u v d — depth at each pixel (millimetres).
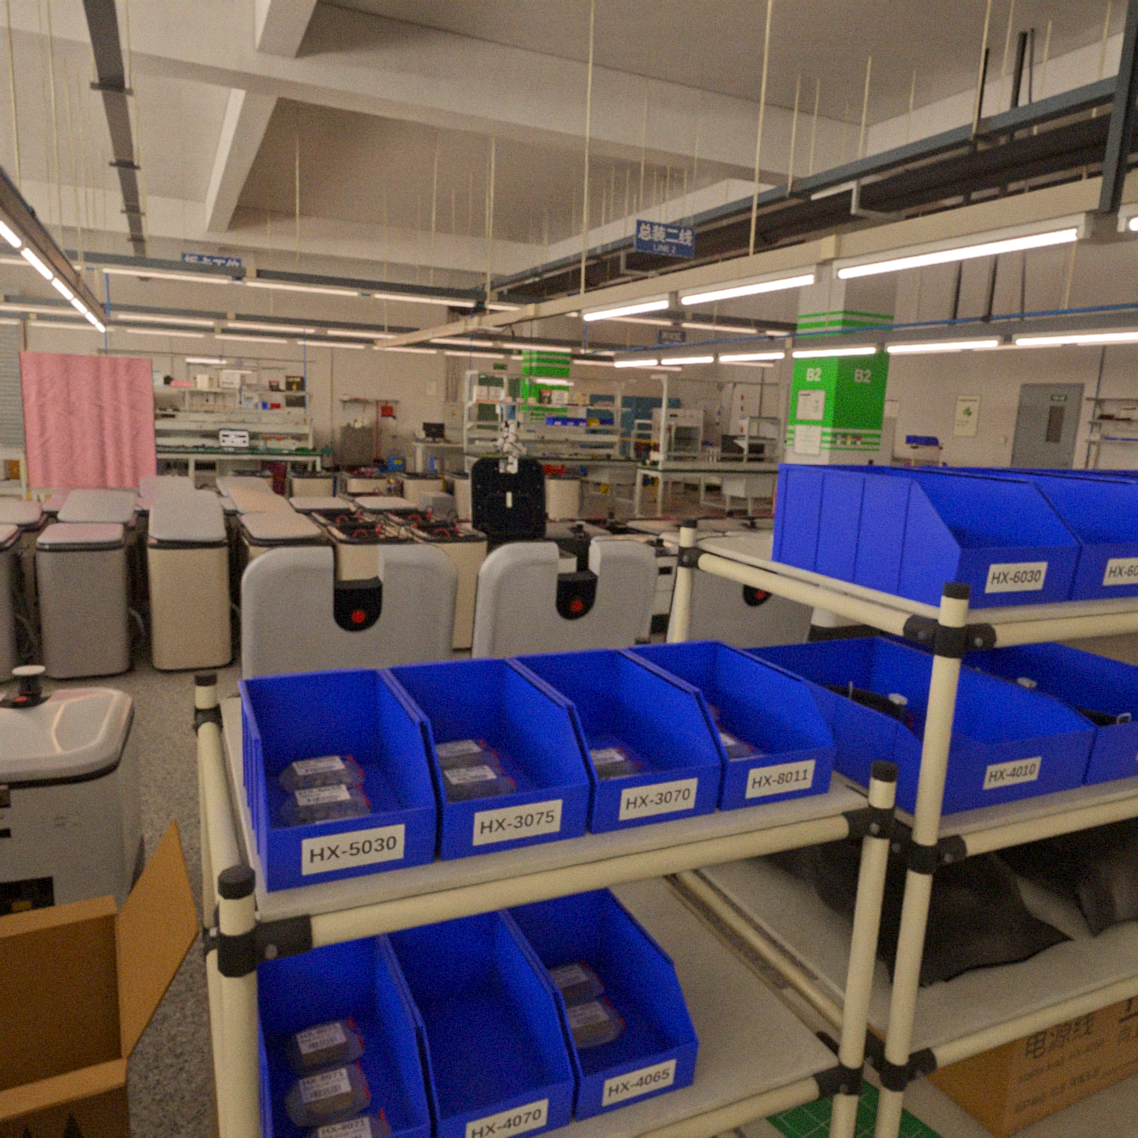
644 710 1088
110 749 2191
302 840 766
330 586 2154
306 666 2196
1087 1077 1550
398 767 933
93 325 14274
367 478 8907
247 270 9267
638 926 1124
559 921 1194
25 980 1591
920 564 1087
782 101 8417
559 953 1204
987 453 13036
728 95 8303
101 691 2563
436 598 2290
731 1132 1470
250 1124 755
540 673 1110
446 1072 1018
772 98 8349
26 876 2103
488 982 1165
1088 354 11560
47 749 2135
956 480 1285
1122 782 1248
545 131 7718
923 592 1084
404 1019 951
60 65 8332
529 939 1179
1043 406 12179
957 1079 1531
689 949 1280
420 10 6812
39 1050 1625
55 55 6458
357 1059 1032
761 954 1350
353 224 15014
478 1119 899
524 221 14420
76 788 2107
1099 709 1514
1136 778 1265
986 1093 1479
